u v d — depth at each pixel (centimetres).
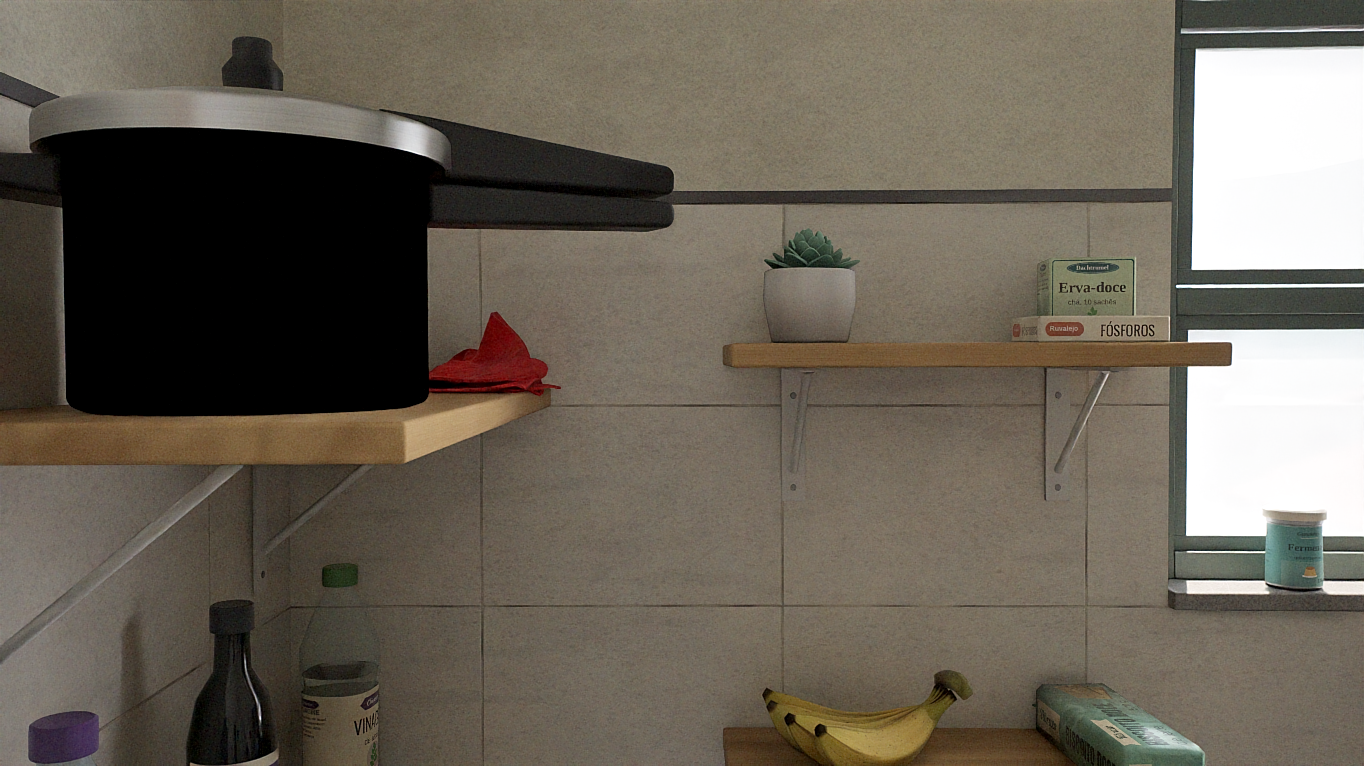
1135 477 112.6
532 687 113.4
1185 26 116.3
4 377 66.1
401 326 63.8
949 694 104.0
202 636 92.7
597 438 112.7
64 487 72.3
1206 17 116.3
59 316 71.8
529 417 112.7
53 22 71.4
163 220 57.1
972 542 112.8
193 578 91.0
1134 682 113.1
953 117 111.7
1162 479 112.6
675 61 111.7
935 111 111.7
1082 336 93.3
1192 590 112.1
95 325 58.7
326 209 59.5
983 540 112.8
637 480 112.8
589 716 113.4
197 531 91.7
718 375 112.5
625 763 113.5
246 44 65.5
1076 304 103.1
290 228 58.4
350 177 60.4
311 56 111.8
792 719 97.5
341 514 113.0
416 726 113.5
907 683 113.2
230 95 55.9
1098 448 112.5
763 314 112.3
